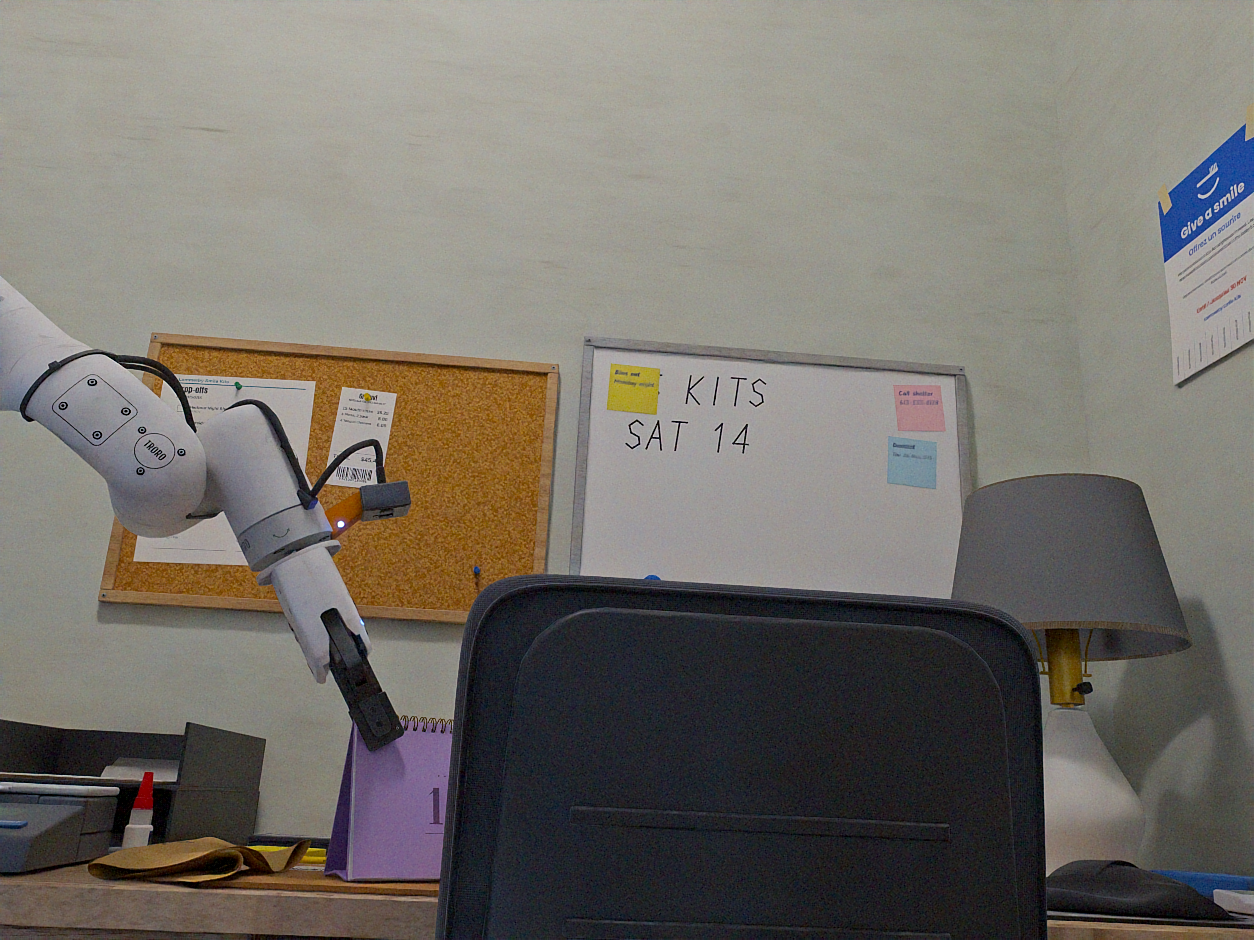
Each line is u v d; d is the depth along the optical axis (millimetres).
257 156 1645
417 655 1437
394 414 1525
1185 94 1431
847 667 725
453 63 1729
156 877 797
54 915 734
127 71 1669
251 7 1726
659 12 1798
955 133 1779
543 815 689
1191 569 1343
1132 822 1150
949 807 712
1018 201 1749
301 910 750
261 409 894
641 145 1715
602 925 675
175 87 1668
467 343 1582
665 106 1742
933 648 733
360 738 856
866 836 700
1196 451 1350
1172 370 1416
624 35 1777
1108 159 1626
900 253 1698
